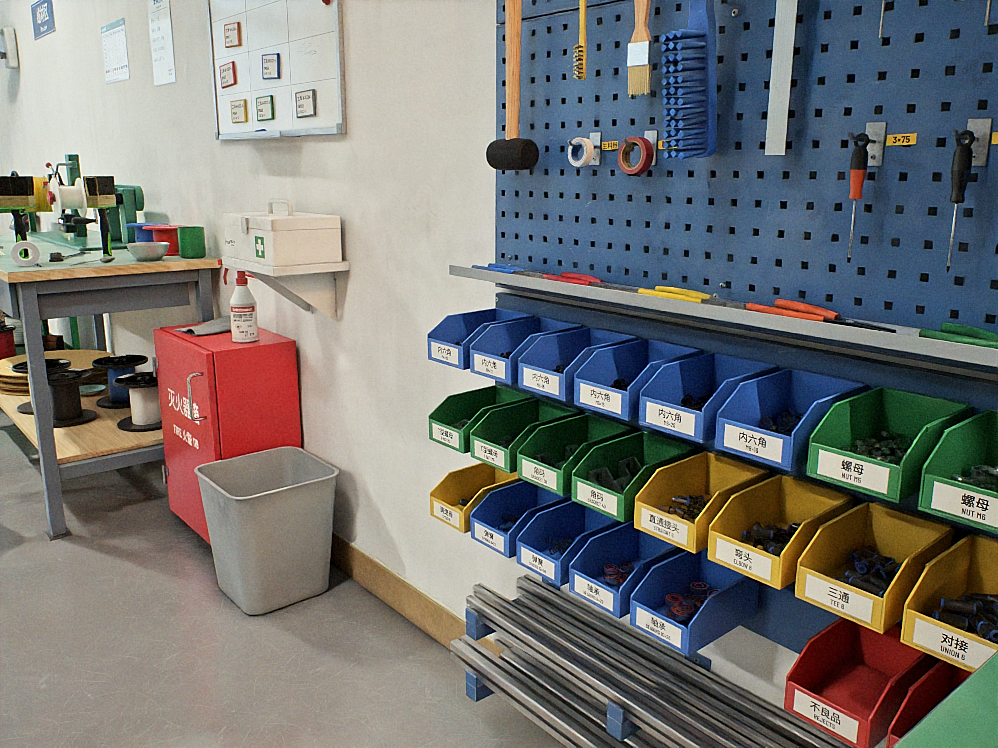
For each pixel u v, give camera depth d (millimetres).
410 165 1765
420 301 1811
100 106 3388
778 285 1112
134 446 2631
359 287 2003
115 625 2014
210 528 2131
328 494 2095
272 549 2030
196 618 2047
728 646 1295
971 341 853
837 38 1002
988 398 931
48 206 3353
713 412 1043
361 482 2139
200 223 2733
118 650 1911
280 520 2023
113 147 3334
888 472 859
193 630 1995
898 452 929
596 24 1288
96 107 3432
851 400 965
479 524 1435
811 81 1035
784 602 1178
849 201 1020
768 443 965
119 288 2517
